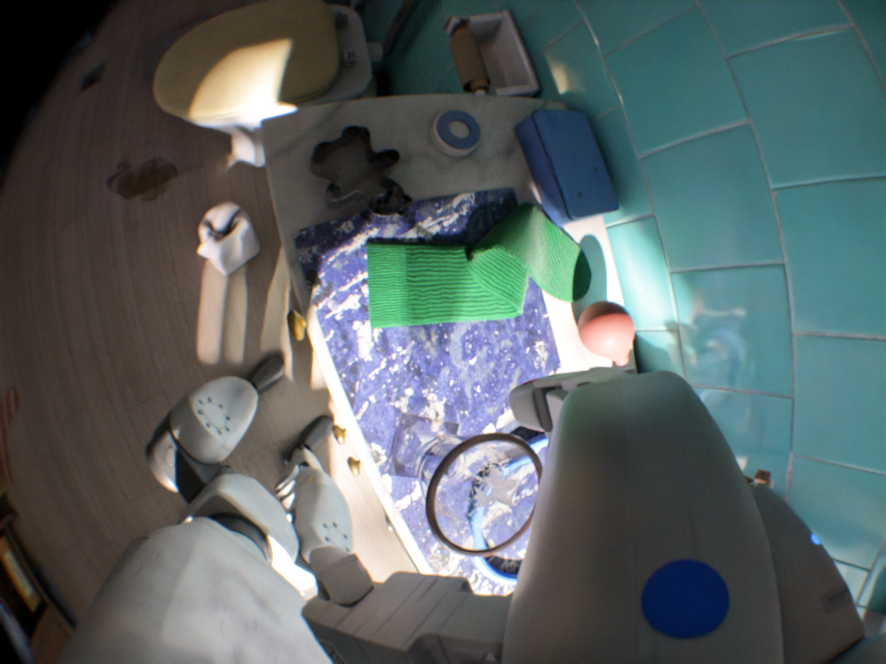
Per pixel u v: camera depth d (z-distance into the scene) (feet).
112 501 1.940
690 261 1.255
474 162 1.100
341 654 0.197
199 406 1.035
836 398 0.950
